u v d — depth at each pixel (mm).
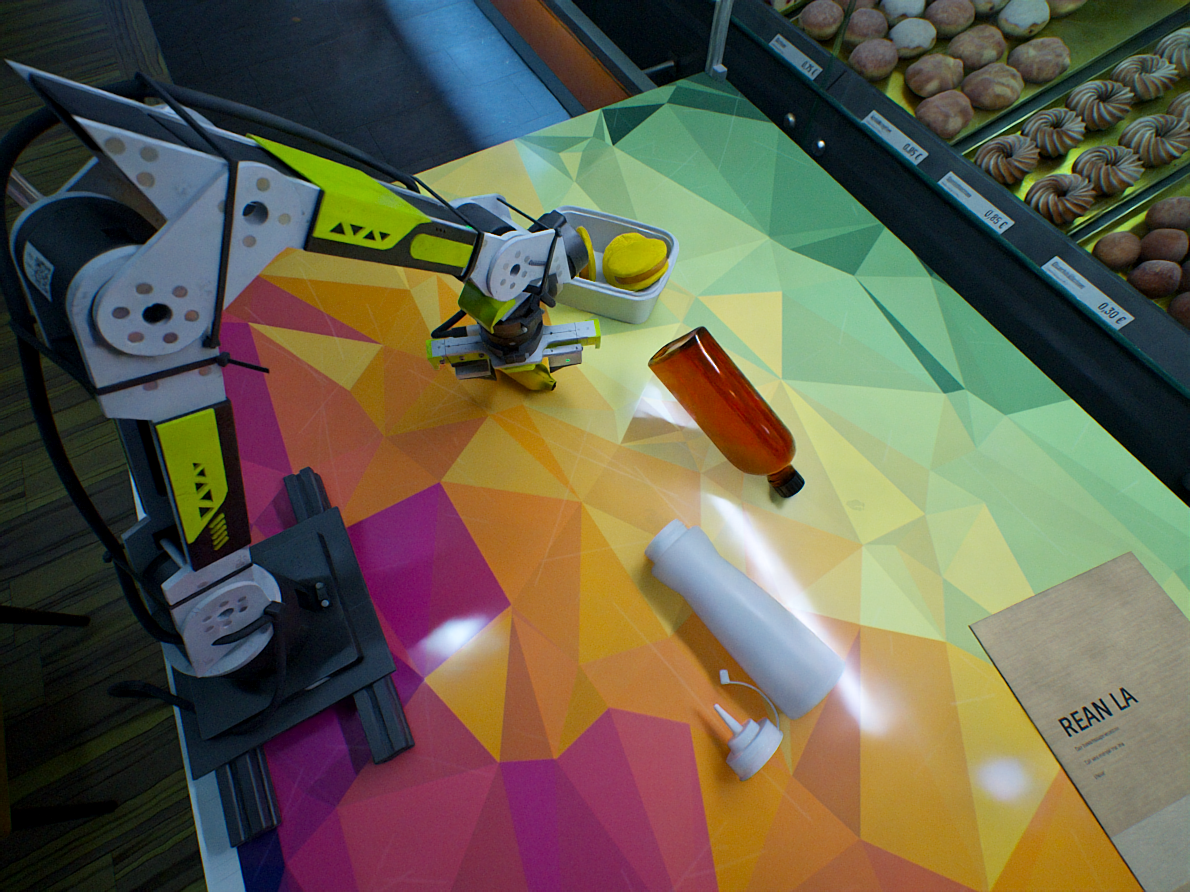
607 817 500
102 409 265
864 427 671
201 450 313
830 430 669
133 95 256
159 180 225
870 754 519
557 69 2239
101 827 1260
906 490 634
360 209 300
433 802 506
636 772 515
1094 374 838
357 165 2236
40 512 1596
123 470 1652
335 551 573
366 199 303
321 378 710
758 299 759
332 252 304
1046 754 518
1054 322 855
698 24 1245
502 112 2375
